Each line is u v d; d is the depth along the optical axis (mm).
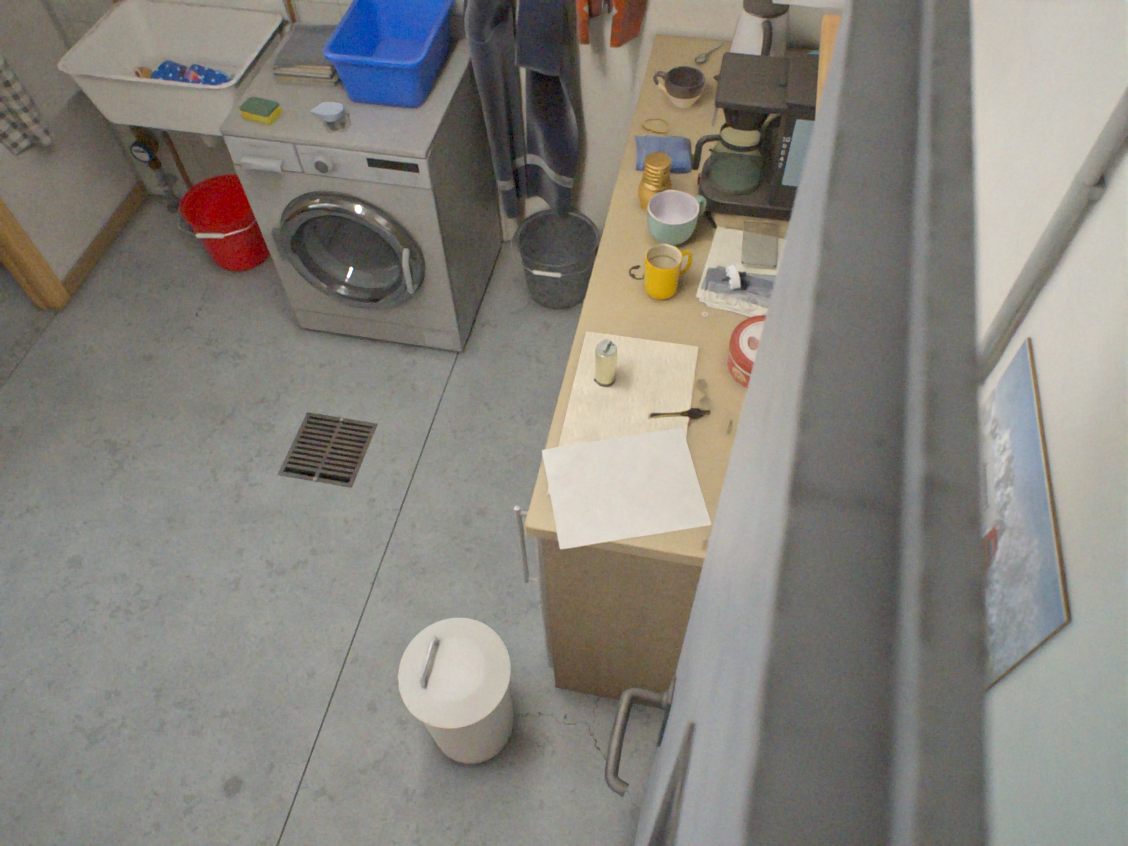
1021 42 1078
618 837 2063
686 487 1589
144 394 2886
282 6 2656
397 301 2723
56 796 2142
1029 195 967
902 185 322
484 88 2552
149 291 3170
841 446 253
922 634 202
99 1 2794
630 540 1531
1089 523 711
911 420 251
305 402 2854
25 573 2504
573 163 2836
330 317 2943
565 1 2412
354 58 2252
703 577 875
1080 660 690
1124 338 702
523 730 2215
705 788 319
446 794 2128
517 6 2518
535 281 2980
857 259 299
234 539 2557
